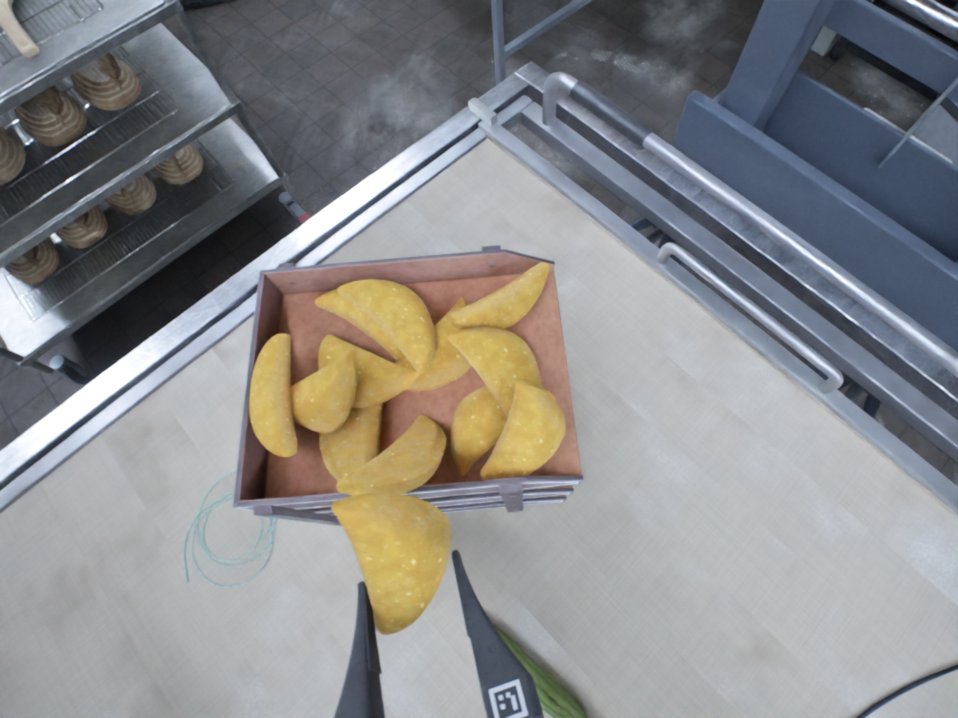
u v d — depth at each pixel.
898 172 0.779
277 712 0.654
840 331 0.853
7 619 0.695
